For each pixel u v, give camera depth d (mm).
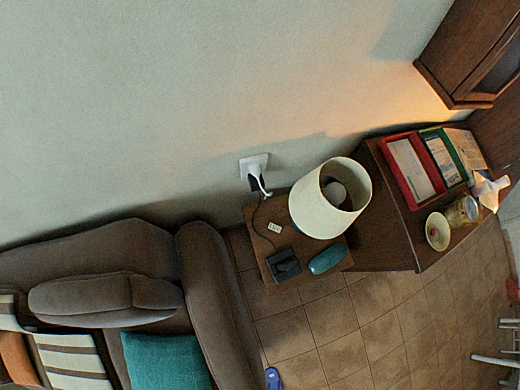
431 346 1022
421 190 540
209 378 625
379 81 375
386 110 498
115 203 533
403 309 1152
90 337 619
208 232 727
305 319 1135
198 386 574
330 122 490
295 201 565
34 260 435
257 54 261
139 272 488
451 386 830
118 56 190
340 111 454
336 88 373
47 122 212
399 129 644
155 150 390
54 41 127
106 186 438
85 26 135
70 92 196
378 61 317
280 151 561
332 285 1219
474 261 1278
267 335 1091
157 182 509
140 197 553
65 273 442
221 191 701
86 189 414
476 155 635
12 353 410
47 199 376
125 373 605
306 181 522
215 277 655
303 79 331
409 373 950
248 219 769
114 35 163
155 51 207
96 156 333
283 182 804
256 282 1210
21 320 335
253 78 303
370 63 320
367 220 704
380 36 260
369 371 986
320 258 689
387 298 1186
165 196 601
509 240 1281
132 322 465
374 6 204
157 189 544
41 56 130
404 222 507
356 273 1250
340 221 471
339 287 1214
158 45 201
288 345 1069
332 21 227
